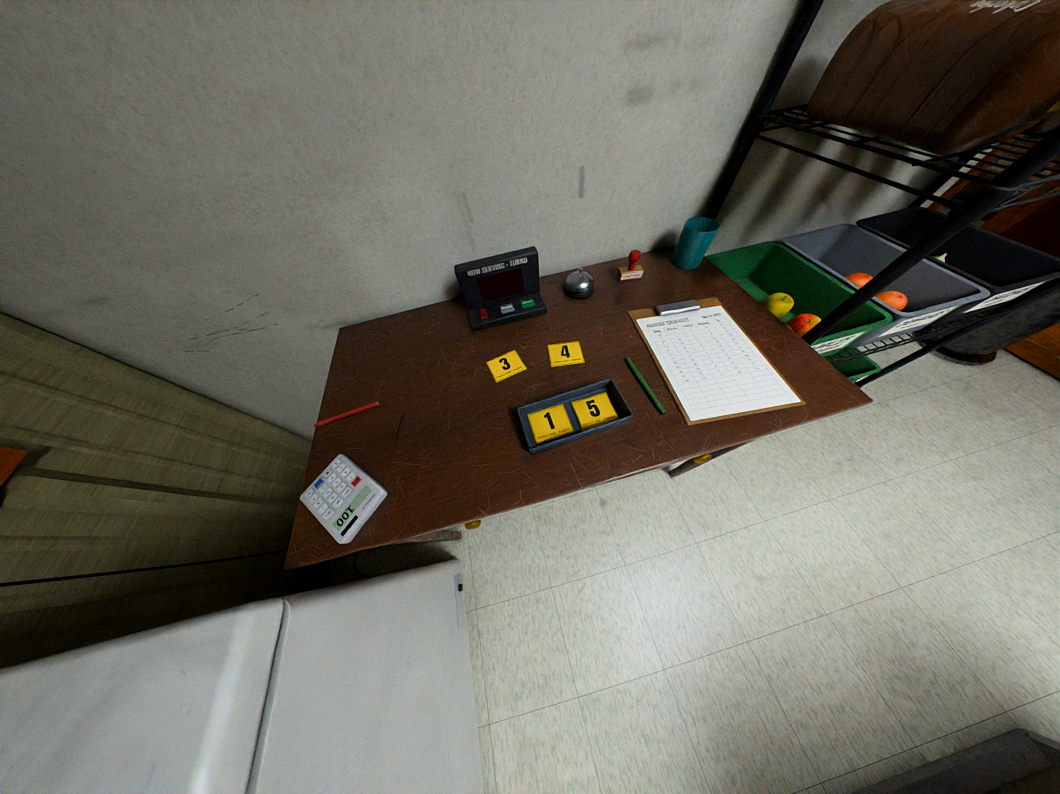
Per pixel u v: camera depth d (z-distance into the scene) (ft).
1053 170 0.969
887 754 2.133
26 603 1.425
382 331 2.194
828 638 2.555
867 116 1.270
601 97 1.451
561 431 1.507
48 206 1.263
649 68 1.395
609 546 3.216
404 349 2.044
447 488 1.418
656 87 1.468
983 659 2.352
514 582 3.118
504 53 1.234
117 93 1.055
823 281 2.197
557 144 1.587
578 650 2.725
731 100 1.599
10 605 1.380
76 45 0.948
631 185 1.894
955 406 3.648
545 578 3.108
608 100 1.468
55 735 0.785
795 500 3.251
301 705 1.019
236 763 0.783
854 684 2.369
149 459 2.076
